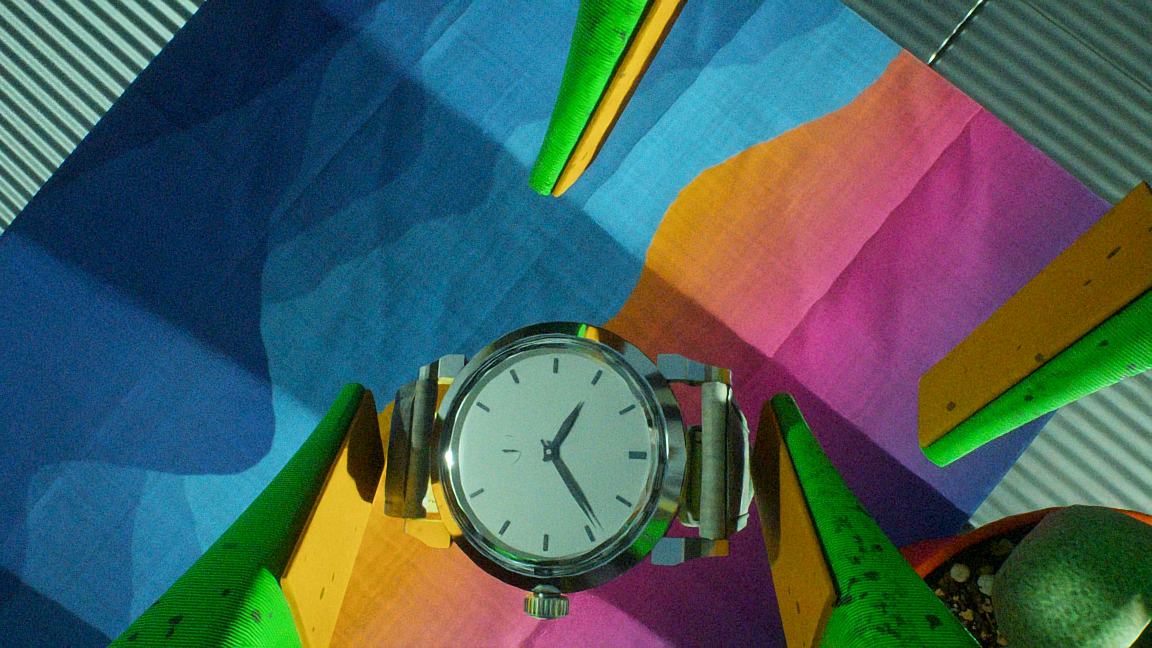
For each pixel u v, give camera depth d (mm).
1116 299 81
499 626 293
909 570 86
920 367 292
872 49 308
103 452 314
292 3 331
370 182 318
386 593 298
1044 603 164
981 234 296
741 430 119
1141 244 82
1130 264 82
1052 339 87
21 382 320
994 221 297
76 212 327
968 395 96
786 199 304
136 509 310
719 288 302
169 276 320
